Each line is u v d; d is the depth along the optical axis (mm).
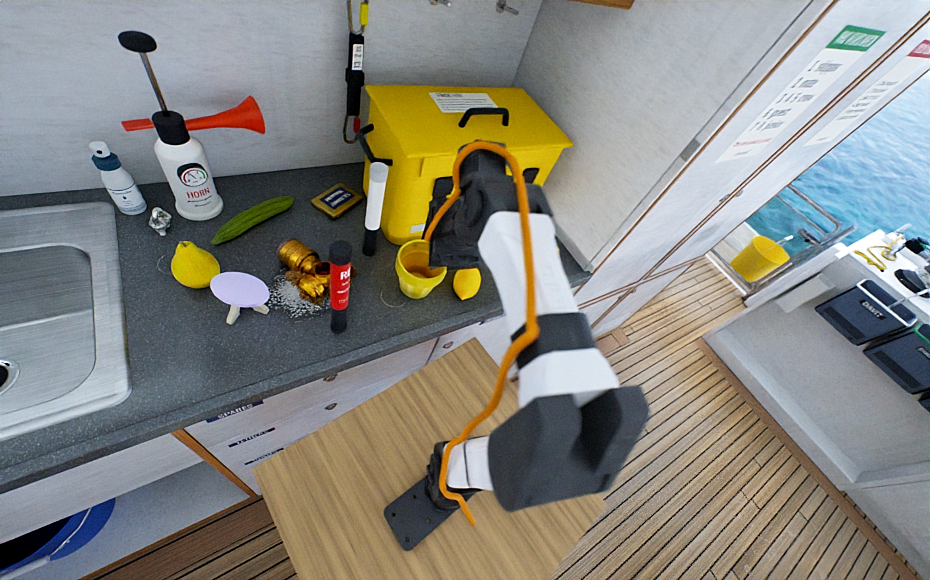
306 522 551
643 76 740
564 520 645
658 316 2300
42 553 886
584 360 288
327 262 726
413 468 632
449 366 761
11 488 487
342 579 524
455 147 718
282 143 870
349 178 972
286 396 695
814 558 1655
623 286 1305
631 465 1683
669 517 1589
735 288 2683
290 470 584
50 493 569
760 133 777
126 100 669
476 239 403
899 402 1721
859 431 1864
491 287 881
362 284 793
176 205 771
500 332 1026
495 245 366
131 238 717
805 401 2020
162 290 673
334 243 544
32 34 560
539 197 393
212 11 629
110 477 619
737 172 912
